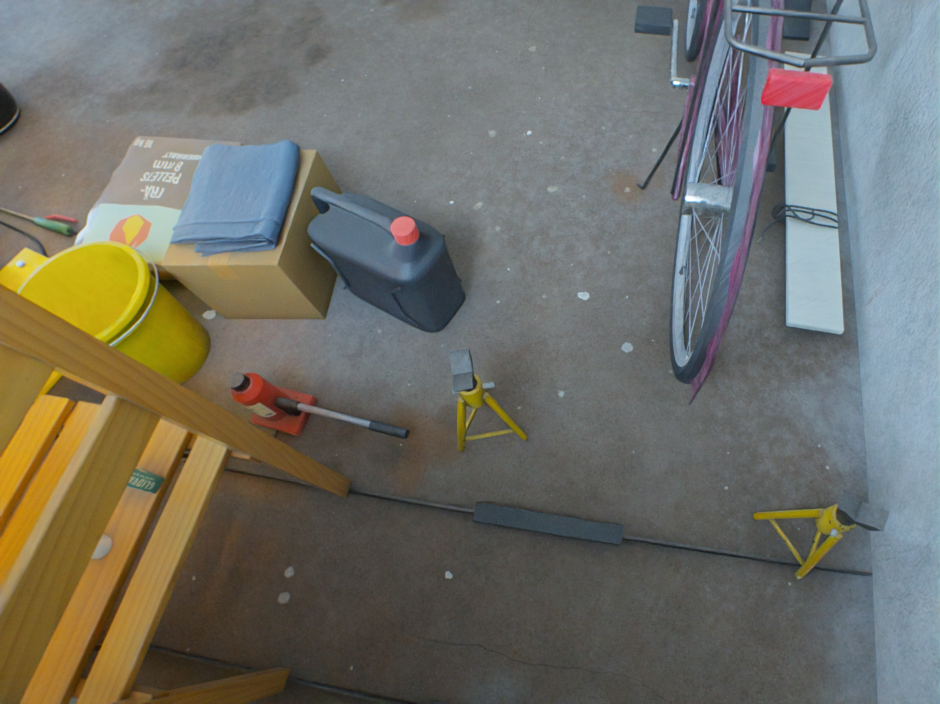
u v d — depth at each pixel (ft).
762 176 1.759
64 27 5.701
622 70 5.286
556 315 4.040
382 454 3.576
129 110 5.078
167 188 4.199
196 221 3.353
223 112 5.047
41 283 3.224
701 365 2.546
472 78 5.232
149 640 1.957
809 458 3.570
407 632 3.111
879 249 3.793
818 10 5.777
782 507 3.430
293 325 4.005
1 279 4.153
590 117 4.981
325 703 2.947
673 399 3.751
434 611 3.162
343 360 3.878
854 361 3.883
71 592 1.499
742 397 3.758
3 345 1.219
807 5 5.478
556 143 4.829
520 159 4.741
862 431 3.652
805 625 3.130
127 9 5.832
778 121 4.977
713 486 3.490
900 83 3.767
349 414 3.698
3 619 1.318
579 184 4.611
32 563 1.377
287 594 3.194
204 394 3.760
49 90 5.229
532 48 5.440
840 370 3.851
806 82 1.406
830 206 4.273
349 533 3.353
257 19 5.708
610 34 5.547
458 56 5.386
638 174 4.664
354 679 3.001
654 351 3.912
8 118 4.925
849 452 3.587
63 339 1.340
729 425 3.669
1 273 4.179
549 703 2.959
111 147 4.855
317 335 3.968
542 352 3.906
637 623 3.139
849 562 3.283
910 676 2.695
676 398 3.754
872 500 3.396
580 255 4.281
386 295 3.668
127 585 3.203
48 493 2.164
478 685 2.995
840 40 5.211
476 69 5.293
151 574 2.031
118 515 2.128
